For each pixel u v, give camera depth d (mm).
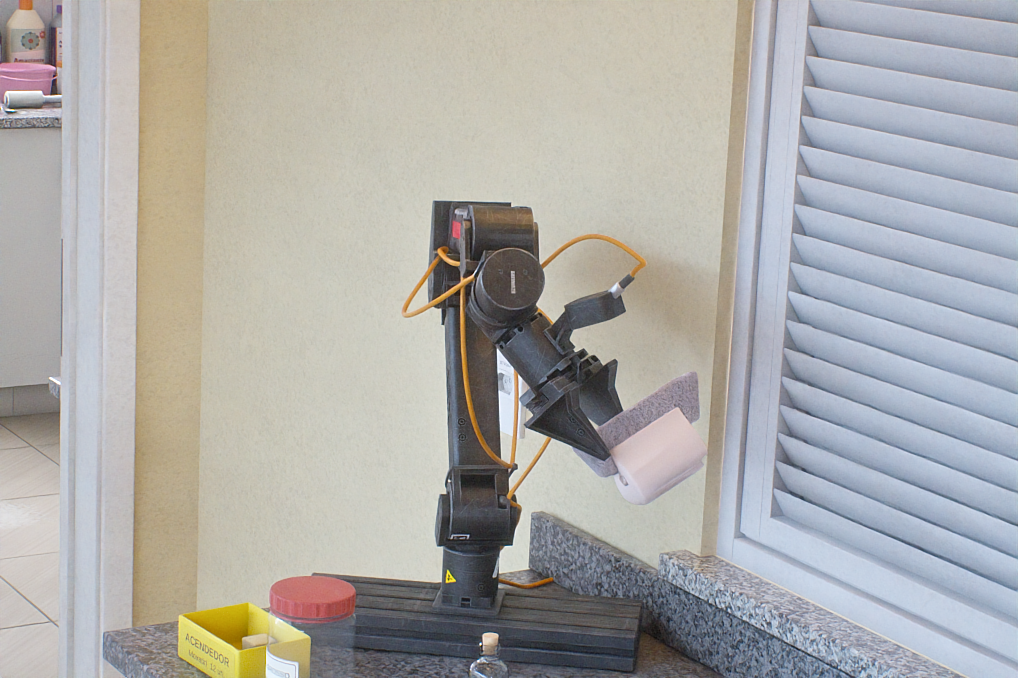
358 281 3152
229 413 3541
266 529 3459
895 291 2311
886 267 2278
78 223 3549
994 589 2180
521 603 2532
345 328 3195
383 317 3099
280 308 3364
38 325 6733
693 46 2467
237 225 3468
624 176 2594
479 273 2277
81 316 3567
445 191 2935
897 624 2286
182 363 3600
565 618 2491
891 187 2277
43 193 6657
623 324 2617
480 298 2253
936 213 2208
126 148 3467
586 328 2682
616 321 2628
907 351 2278
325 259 3231
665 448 2300
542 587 2714
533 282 2238
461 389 2507
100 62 3430
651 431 2305
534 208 2759
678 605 2517
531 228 2313
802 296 2389
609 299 2253
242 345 3484
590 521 2705
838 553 2366
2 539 5694
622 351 2623
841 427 2403
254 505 3489
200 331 3605
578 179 2673
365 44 3086
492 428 2495
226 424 3554
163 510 3636
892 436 2304
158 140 3503
